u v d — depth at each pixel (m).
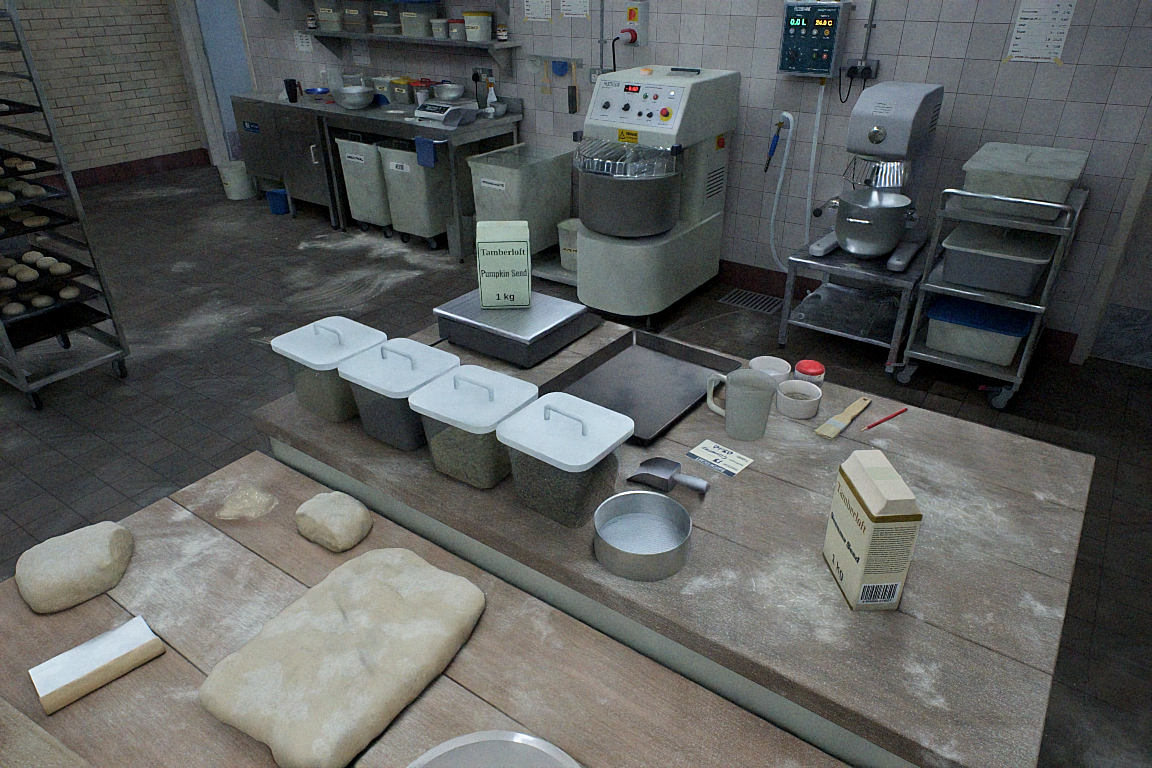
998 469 1.395
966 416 3.393
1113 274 3.588
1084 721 2.037
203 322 4.295
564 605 1.232
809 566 1.171
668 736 1.016
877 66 3.806
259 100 5.910
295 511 1.434
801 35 3.848
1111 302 3.743
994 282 3.260
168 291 4.701
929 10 3.600
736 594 1.119
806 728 1.025
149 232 5.727
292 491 1.488
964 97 3.658
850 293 4.186
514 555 1.237
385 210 5.445
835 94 3.985
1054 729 2.015
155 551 1.339
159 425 3.340
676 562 1.147
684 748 1.000
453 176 4.852
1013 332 3.284
